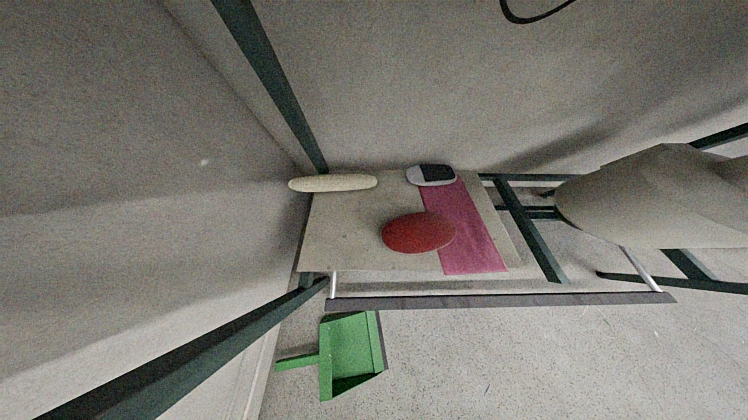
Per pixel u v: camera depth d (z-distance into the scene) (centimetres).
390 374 46.0
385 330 51.4
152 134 21.4
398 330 51.6
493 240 44.3
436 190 53.2
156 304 21.8
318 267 38.9
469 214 48.5
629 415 43.3
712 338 53.3
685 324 55.2
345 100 37.0
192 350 13.9
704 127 46.2
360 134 47.7
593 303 44.3
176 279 24.1
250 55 22.3
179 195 24.5
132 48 19.6
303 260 39.6
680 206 27.5
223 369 31.9
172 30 23.6
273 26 24.9
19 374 13.3
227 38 26.2
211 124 29.5
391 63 29.9
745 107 39.9
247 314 22.1
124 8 19.0
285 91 27.3
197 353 13.5
